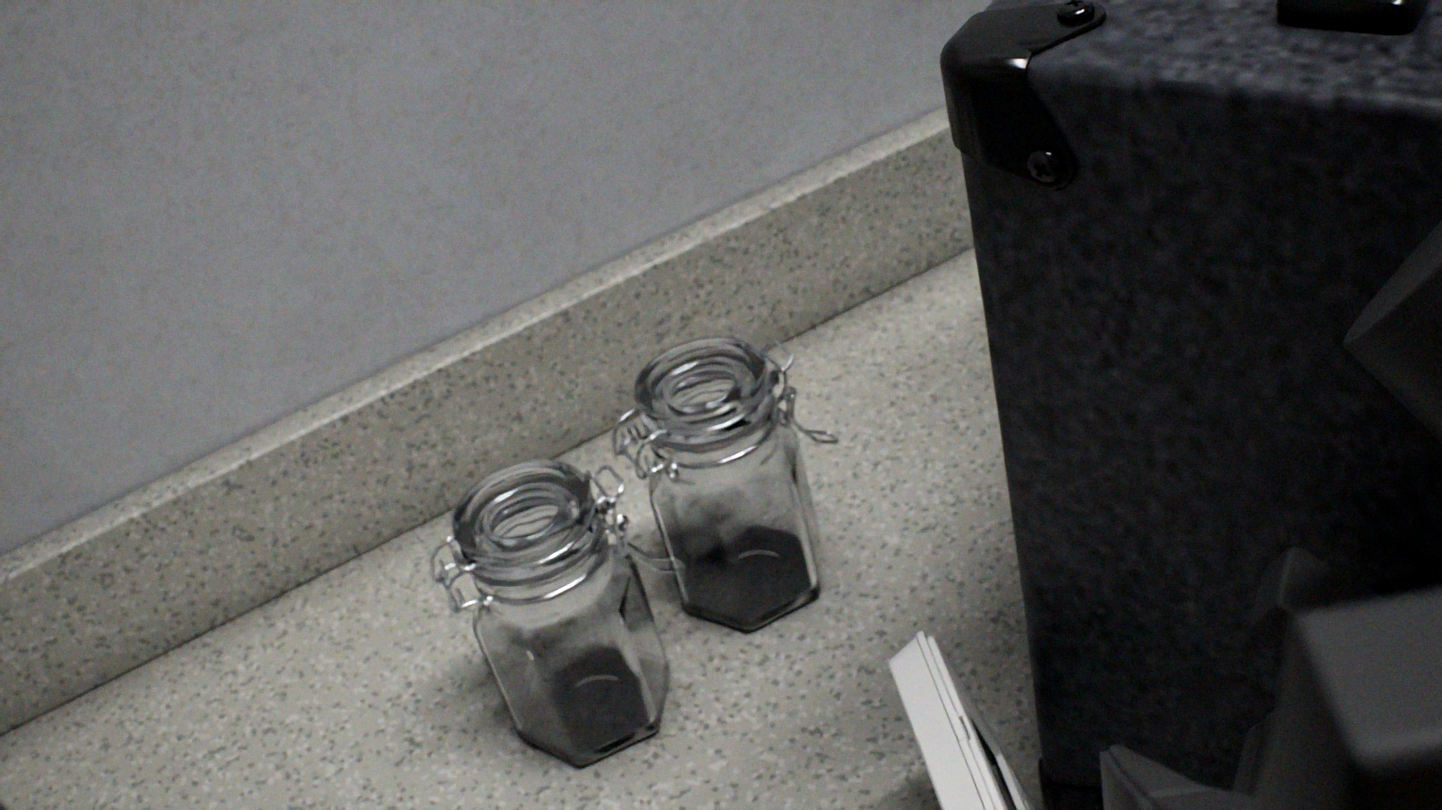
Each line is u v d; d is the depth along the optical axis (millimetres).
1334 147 300
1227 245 328
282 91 608
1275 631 336
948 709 431
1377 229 305
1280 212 316
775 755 554
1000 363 385
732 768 554
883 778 535
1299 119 301
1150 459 376
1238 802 132
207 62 589
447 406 683
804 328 755
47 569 627
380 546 699
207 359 643
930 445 670
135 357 628
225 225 621
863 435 686
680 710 581
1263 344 337
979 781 409
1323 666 72
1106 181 335
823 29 710
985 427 671
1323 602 324
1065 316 364
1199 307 341
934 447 668
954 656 572
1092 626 422
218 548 661
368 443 673
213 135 603
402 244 662
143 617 658
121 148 588
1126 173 331
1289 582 337
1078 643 429
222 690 645
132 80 579
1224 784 431
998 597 591
